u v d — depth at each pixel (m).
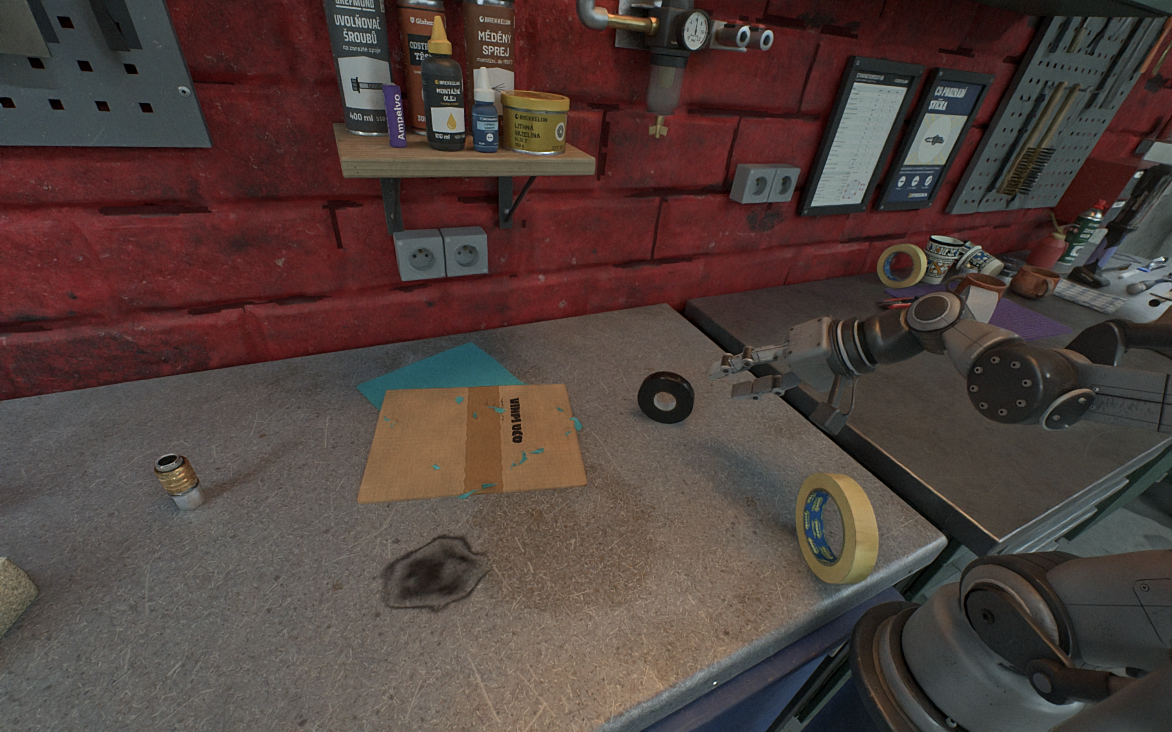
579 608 0.481
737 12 0.814
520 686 0.418
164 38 0.518
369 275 0.778
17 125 0.506
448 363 0.802
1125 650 0.300
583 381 0.799
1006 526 0.625
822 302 1.160
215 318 0.717
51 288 0.612
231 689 0.396
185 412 0.649
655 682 0.432
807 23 0.886
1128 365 1.042
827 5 0.875
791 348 0.531
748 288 1.206
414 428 0.662
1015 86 1.193
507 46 0.595
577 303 0.994
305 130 0.636
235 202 0.650
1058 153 1.446
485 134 0.558
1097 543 1.781
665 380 0.687
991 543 0.611
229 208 0.652
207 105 0.581
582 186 0.855
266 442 0.621
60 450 0.577
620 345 0.905
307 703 0.393
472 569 0.504
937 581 0.784
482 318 0.914
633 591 0.501
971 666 0.376
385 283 0.796
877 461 0.736
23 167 0.542
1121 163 1.510
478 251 0.788
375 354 0.803
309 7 0.571
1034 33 1.150
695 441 0.703
